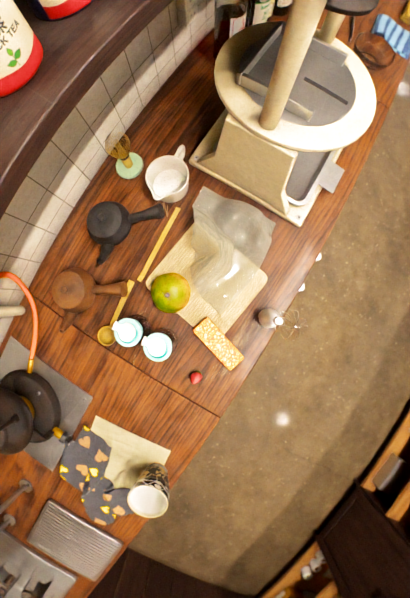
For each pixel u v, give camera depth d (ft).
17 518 1.996
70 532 1.940
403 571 2.553
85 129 1.665
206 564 4.655
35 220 1.739
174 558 4.664
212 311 2.045
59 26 0.716
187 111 2.111
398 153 4.929
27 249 1.821
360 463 4.722
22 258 1.817
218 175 2.021
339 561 3.565
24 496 2.006
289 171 1.447
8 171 0.705
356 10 0.709
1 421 1.522
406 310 4.821
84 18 0.716
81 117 1.558
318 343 4.811
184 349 2.048
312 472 4.725
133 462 2.014
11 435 1.551
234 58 1.283
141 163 2.057
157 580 4.175
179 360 2.045
